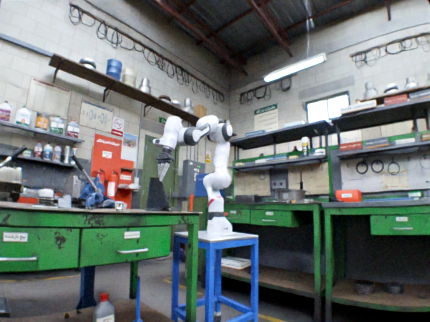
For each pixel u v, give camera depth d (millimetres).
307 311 1939
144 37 4604
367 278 1991
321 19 4930
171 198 4842
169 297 2250
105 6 3930
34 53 3002
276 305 2100
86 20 3658
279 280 2119
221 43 5688
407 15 3807
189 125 5404
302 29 5295
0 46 2615
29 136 2913
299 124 2479
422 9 3566
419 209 1352
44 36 3117
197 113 5157
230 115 6685
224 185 1536
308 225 2462
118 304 1452
